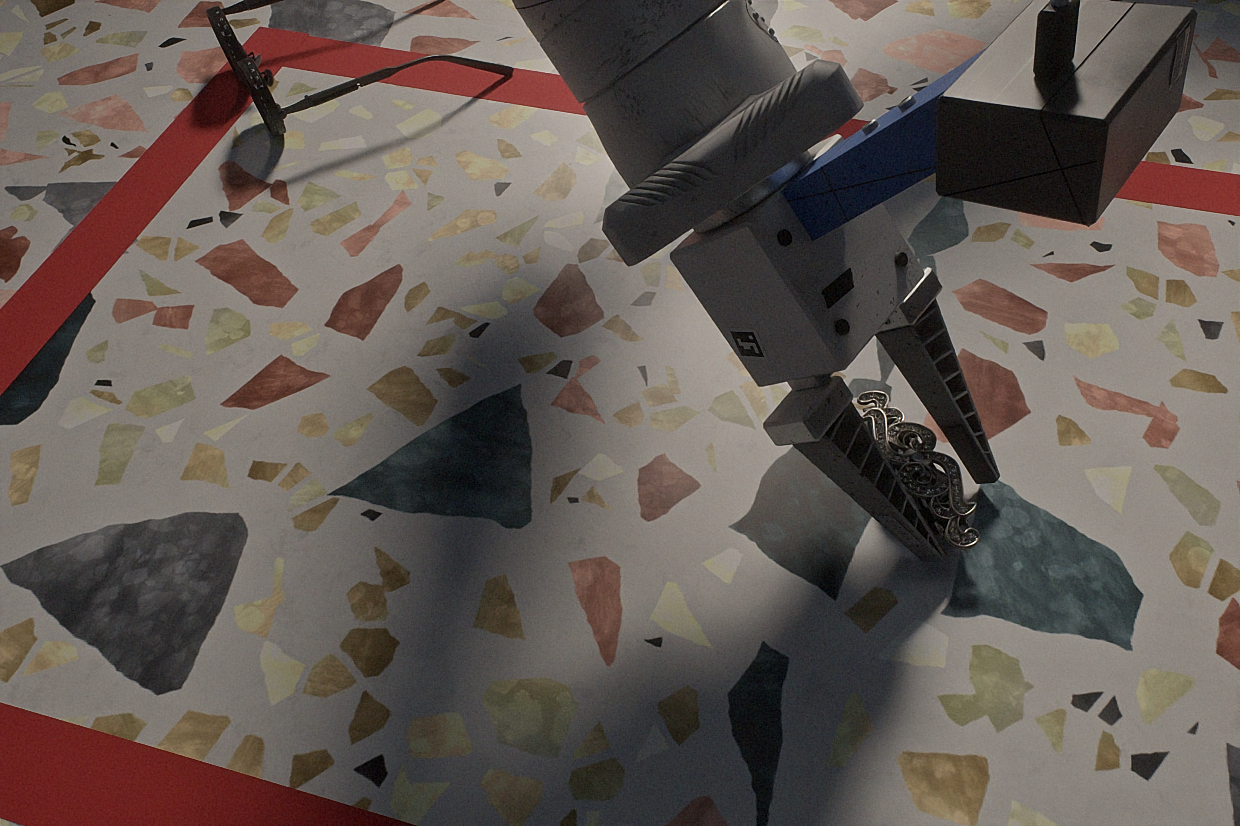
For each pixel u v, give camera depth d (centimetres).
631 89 35.8
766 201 37.4
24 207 60.0
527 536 45.4
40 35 71.4
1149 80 27.7
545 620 42.8
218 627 42.9
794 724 39.8
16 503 47.0
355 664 41.7
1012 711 40.0
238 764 39.3
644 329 53.0
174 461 48.3
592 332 53.0
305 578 44.3
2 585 44.4
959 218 57.9
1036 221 57.6
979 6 71.5
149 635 42.7
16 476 48.0
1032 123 27.3
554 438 48.7
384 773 38.9
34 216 59.5
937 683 40.7
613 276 55.5
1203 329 52.3
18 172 62.0
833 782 38.4
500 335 53.0
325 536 45.6
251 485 47.4
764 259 37.2
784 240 37.1
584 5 34.8
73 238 58.2
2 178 61.7
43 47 70.5
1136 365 50.9
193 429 49.5
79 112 65.7
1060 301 53.7
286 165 62.1
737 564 44.3
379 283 55.5
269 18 72.3
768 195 37.6
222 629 42.8
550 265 56.2
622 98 36.1
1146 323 52.6
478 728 39.9
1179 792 38.0
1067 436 48.2
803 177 36.4
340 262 56.6
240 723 40.3
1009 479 46.8
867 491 41.2
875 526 45.3
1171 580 43.4
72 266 56.8
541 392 50.5
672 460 47.8
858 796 38.1
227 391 51.0
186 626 43.0
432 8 72.8
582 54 35.9
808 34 69.8
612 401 50.1
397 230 58.2
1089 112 26.6
